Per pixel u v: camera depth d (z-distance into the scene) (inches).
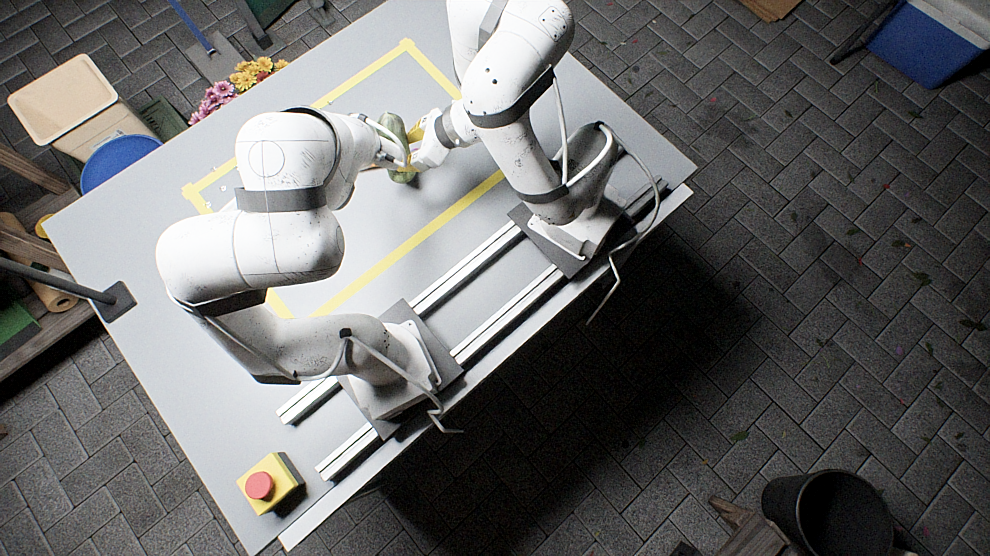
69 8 91.14
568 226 35.20
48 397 69.30
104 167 57.43
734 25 89.95
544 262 38.98
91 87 61.77
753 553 50.69
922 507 64.92
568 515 64.80
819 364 70.75
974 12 73.90
